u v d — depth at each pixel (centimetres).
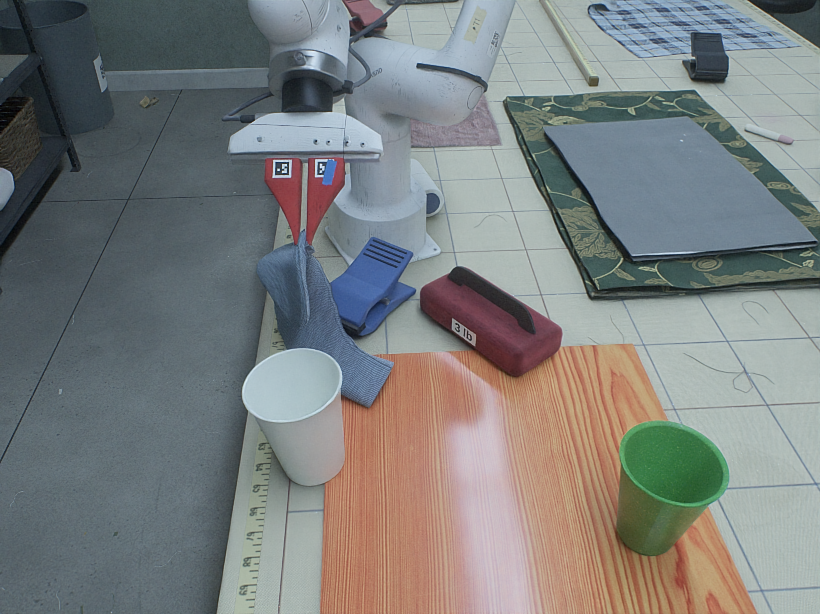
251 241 252.0
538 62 150.2
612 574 57.8
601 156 110.1
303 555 59.6
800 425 70.8
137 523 161.5
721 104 132.9
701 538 60.4
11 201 245.4
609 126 118.5
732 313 84.6
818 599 56.5
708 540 60.3
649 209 97.7
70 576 151.3
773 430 70.3
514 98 131.2
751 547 60.1
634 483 52.5
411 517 62.1
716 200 99.6
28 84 304.2
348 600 56.1
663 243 91.1
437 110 74.6
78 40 300.0
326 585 57.1
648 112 126.4
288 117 65.3
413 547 59.8
